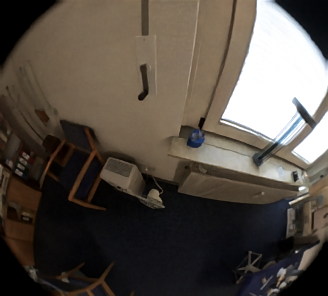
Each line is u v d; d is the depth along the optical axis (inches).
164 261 30.60
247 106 15.07
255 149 21.70
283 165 19.07
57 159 36.68
